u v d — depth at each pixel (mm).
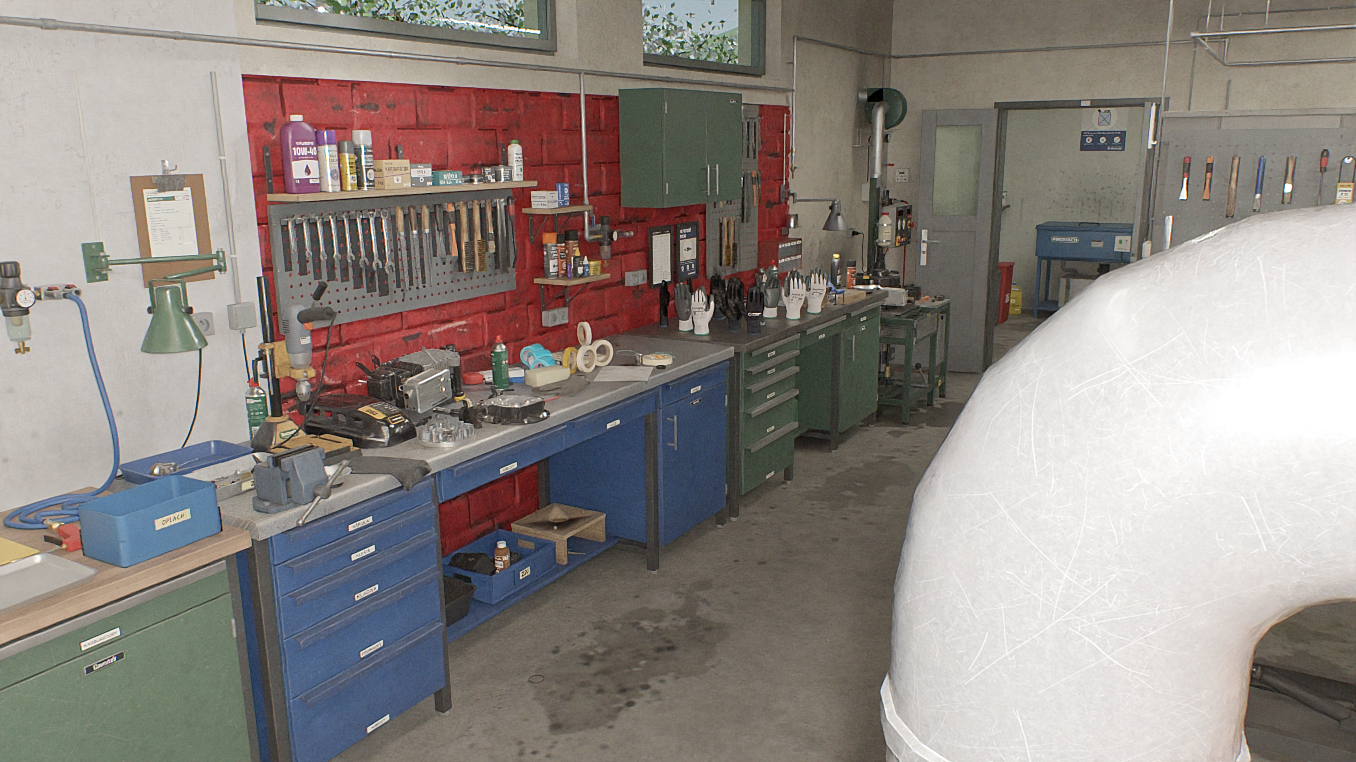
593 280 4531
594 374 4192
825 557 4576
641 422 4327
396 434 3231
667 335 5017
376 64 3608
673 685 3512
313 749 2833
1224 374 274
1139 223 6842
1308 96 6692
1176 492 280
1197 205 5017
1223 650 305
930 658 340
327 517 2761
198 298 3114
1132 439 286
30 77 2635
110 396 2911
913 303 6938
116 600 2257
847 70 7303
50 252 2726
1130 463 287
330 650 2846
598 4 4685
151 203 2942
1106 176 10525
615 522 4513
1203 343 279
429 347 3998
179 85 2986
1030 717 316
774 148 6434
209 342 3163
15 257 2652
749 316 4997
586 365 4362
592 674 3588
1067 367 308
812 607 4087
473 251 4117
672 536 4460
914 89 7996
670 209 5439
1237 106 6908
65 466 2823
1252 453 269
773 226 6567
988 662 321
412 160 3816
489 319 4288
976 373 8140
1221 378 274
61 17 2684
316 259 3489
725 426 4783
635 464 4389
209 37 2981
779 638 3835
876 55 7759
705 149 5155
